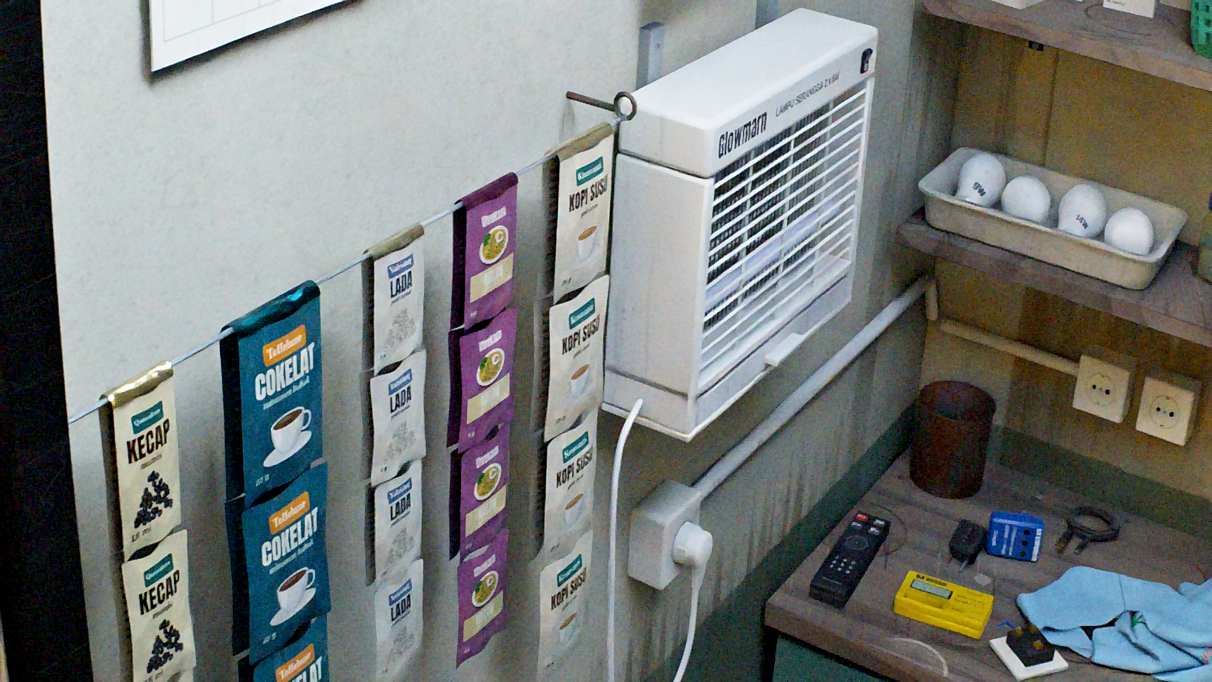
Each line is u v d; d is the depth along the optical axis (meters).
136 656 0.998
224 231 1.068
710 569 1.883
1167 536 2.196
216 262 1.069
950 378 2.342
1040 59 2.131
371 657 1.337
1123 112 2.090
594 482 1.592
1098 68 2.091
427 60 1.209
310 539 1.114
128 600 0.981
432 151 1.242
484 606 1.342
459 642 1.328
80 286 0.970
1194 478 2.180
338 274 1.090
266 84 1.068
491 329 1.255
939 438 2.223
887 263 2.133
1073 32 1.875
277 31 1.064
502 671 1.529
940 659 1.950
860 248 2.038
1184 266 2.029
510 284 1.262
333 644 1.286
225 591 1.157
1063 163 2.156
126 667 1.010
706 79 1.480
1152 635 1.952
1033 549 2.120
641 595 1.744
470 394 1.250
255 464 1.048
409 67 1.193
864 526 2.144
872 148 1.993
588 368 1.385
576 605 1.472
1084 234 2.013
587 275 1.351
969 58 2.185
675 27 1.510
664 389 1.495
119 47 0.950
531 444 1.473
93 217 0.966
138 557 0.995
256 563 1.074
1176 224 2.016
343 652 1.301
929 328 2.337
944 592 2.028
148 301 1.023
